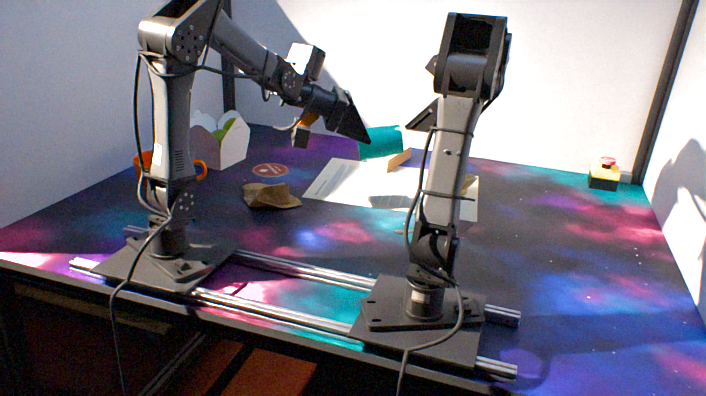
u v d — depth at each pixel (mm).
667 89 1382
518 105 1539
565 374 784
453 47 819
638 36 1382
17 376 1132
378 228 1173
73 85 1192
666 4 1338
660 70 1397
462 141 785
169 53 820
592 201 1374
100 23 1234
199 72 1641
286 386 1977
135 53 1360
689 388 773
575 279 1025
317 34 1642
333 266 1020
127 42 1327
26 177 1118
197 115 1465
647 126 1430
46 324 2225
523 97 1526
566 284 1007
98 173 1311
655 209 1323
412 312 823
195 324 909
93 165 1291
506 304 937
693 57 1252
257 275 977
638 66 1408
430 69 1058
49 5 1098
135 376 1984
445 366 781
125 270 922
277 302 906
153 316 931
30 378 1163
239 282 954
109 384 1942
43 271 960
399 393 734
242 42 934
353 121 1139
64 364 2022
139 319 2022
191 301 891
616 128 1483
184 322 914
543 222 1246
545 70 1481
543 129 1543
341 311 892
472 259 1072
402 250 1090
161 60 833
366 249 1086
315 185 1371
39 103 1116
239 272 983
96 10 1217
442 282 801
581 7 1396
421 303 810
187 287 886
